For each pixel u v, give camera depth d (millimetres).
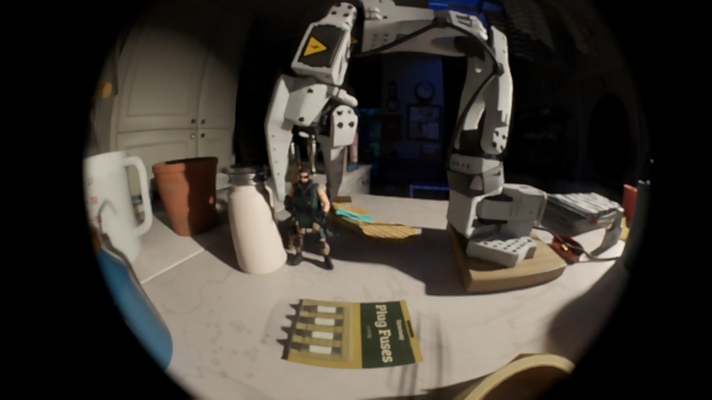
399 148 2296
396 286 137
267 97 2224
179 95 616
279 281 129
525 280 97
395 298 122
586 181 789
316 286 132
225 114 1064
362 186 998
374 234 230
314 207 148
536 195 127
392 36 117
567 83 875
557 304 55
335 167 151
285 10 1059
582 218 139
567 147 1074
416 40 130
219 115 1016
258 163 135
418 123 2172
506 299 93
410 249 199
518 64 1524
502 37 110
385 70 2169
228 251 152
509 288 105
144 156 416
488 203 149
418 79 2086
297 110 106
